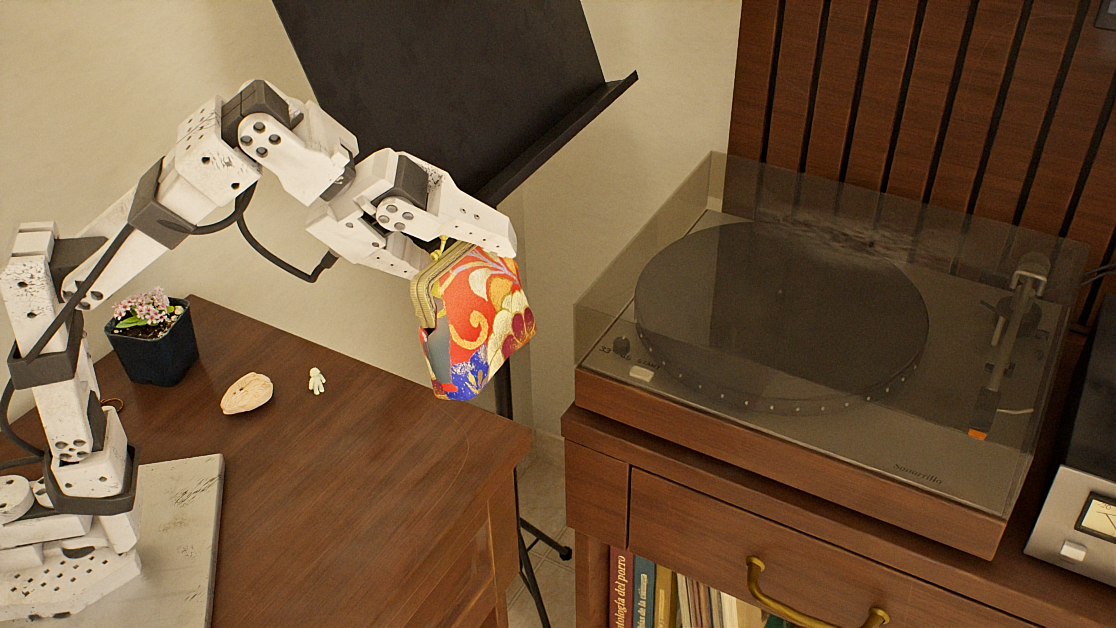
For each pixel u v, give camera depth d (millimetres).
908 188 1179
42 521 652
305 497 760
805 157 1233
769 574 1036
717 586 1091
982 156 1122
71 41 791
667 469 1024
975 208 1152
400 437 807
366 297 1251
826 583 1000
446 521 739
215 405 840
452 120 979
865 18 1094
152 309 835
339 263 1182
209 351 895
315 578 702
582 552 1220
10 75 755
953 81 1092
